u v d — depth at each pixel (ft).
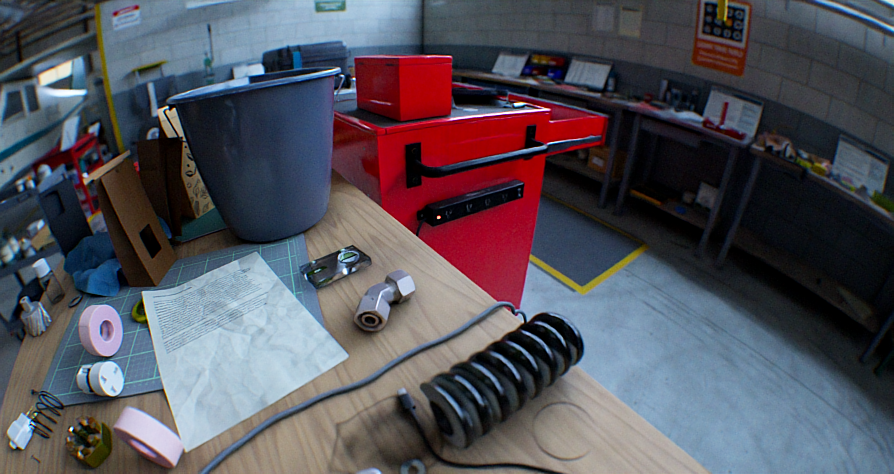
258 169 1.561
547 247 7.276
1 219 9.582
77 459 0.639
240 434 0.923
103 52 8.165
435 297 1.530
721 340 4.767
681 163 8.156
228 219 1.767
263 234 1.821
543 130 3.379
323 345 1.264
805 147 5.042
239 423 0.957
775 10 4.391
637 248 7.247
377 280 1.630
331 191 2.521
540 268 6.680
